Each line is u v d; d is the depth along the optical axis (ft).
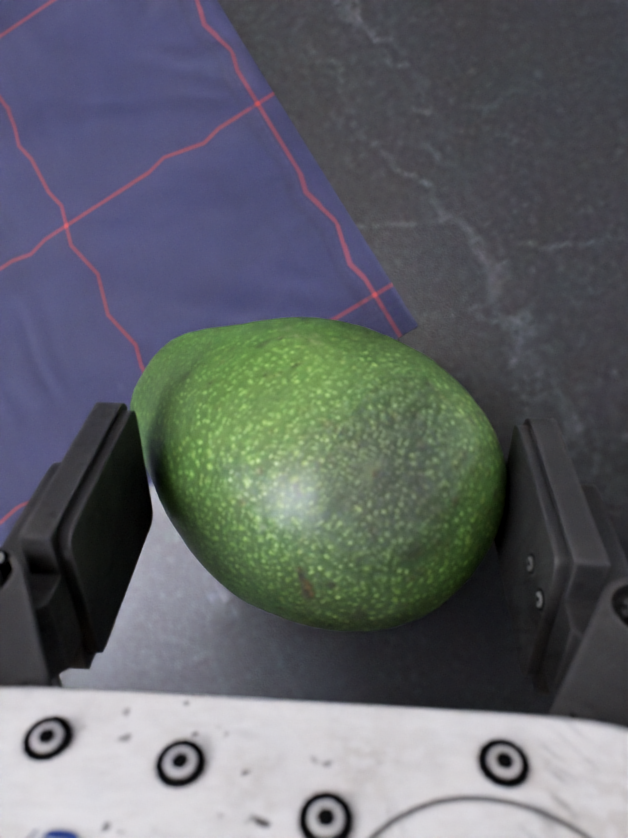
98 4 0.702
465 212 0.631
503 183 0.628
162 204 0.673
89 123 0.692
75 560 0.362
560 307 0.611
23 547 0.351
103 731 0.245
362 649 0.613
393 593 0.395
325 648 0.618
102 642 0.407
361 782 0.227
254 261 0.654
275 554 0.397
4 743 0.240
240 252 0.657
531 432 0.425
